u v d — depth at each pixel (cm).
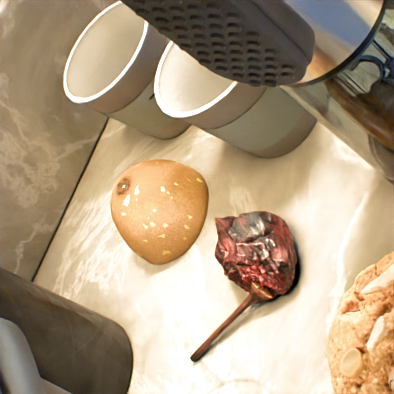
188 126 44.2
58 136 47.7
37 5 46.1
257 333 34.8
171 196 39.3
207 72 39.4
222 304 36.9
